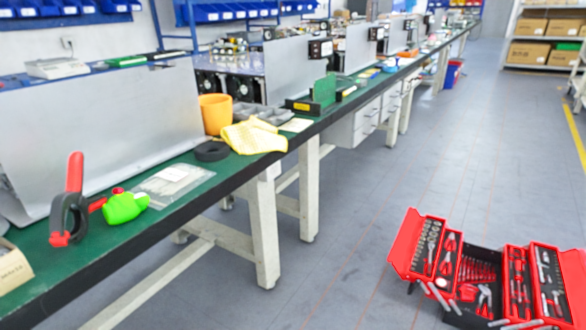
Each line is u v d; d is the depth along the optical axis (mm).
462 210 1933
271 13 3932
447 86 4384
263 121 1001
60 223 491
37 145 582
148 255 1662
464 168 2399
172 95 799
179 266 1323
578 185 2146
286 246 1694
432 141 2858
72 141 630
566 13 5038
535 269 1235
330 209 1980
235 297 1411
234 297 1411
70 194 524
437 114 3501
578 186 2135
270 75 1118
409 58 2044
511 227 1781
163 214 608
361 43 1731
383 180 2275
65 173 633
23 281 465
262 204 1202
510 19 9014
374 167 2452
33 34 2576
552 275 1228
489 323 1165
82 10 2622
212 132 951
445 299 1216
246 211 1985
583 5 4520
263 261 1332
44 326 1309
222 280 1499
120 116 699
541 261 1294
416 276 1235
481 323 1185
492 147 2712
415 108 3708
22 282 464
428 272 1243
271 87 1140
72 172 548
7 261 442
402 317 1301
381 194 2114
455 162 2489
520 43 5221
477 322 1192
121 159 726
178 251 1682
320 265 1566
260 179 1132
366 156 2625
